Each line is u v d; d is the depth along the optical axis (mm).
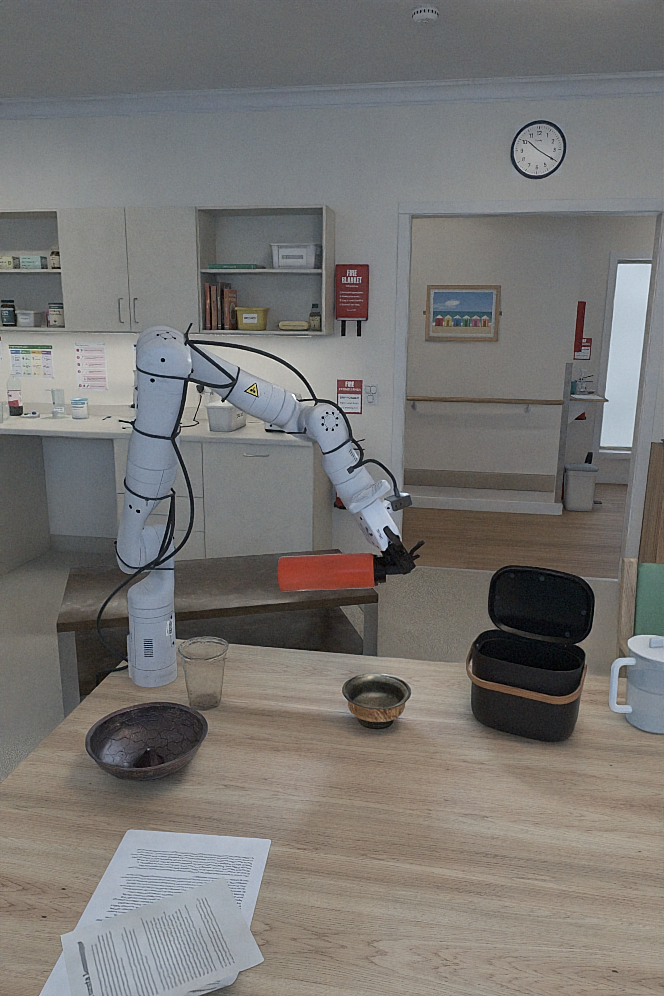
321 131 3939
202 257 3954
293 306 4159
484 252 5454
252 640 3091
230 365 1295
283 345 4240
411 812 1120
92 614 2641
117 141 4135
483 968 851
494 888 972
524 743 1307
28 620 3667
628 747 1298
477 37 3145
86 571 3086
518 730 1320
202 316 3999
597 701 1454
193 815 1108
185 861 1013
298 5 2845
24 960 855
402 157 3900
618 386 6906
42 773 1205
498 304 5502
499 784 1190
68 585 2923
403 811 1122
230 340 4286
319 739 1312
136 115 4084
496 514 5780
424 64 3484
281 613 3378
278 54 3374
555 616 1395
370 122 3887
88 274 4017
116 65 3547
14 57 3453
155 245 3918
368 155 3926
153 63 3513
